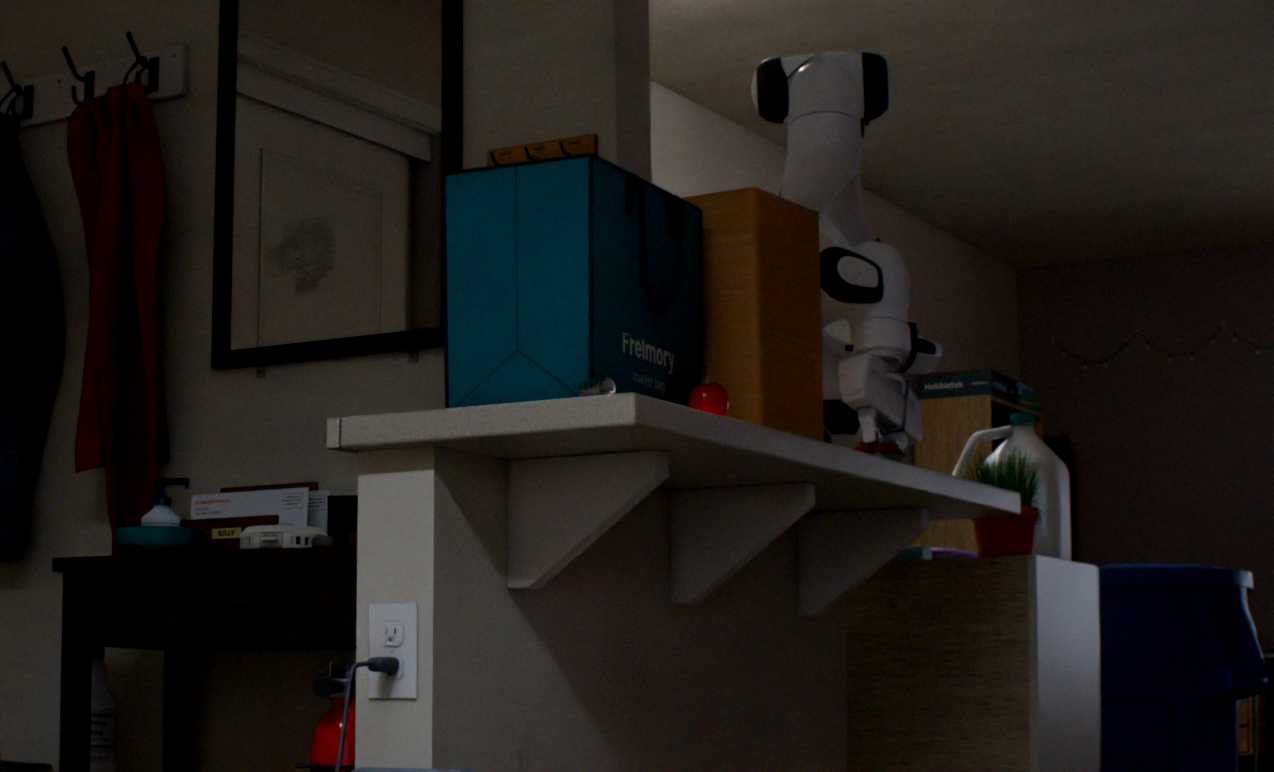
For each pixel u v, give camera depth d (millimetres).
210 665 3642
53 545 3879
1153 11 5790
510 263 2666
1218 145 7140
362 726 2664
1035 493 3677
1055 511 3674
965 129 7048
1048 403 9054
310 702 3516
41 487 3913
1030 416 3756
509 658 2755
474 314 2684
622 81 3347
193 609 3287
